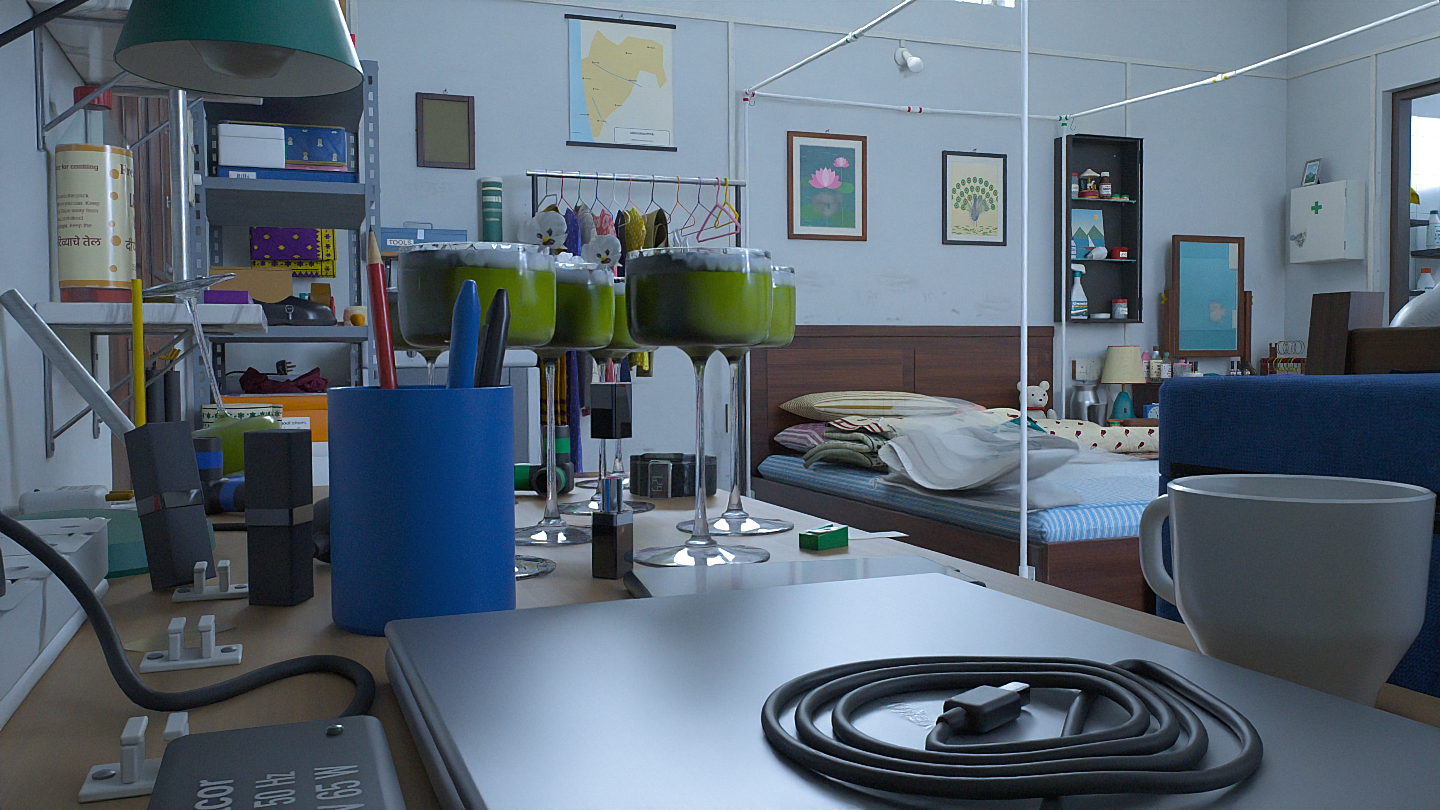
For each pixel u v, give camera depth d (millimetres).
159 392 1886
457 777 252
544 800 234
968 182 5053
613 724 282
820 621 391
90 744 337
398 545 462
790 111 4756
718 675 325
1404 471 459
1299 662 347
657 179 4295
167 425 566
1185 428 570
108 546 594
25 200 1055
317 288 3070
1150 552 428
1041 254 5212
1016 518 3019
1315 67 5516
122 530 618
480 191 4320
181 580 553
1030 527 2957
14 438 992
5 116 984
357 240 3578
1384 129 5212
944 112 4892
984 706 272
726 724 281
